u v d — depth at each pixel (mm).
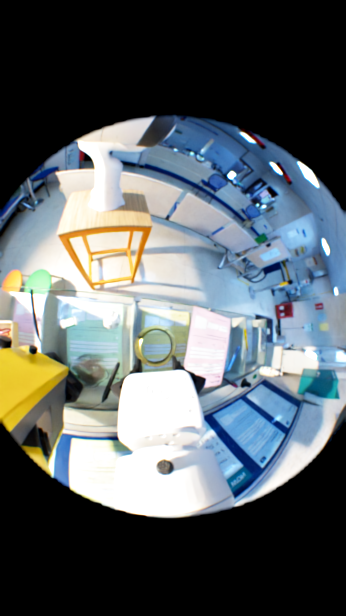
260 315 2316
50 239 723
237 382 473
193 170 1508
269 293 2863
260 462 107
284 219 2277
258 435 216
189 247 1561
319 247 2169
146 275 1229
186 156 1094
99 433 195
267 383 543
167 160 1238
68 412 179
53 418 81
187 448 54
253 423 279
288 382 587
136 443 63
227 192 2021
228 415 344
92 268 976
